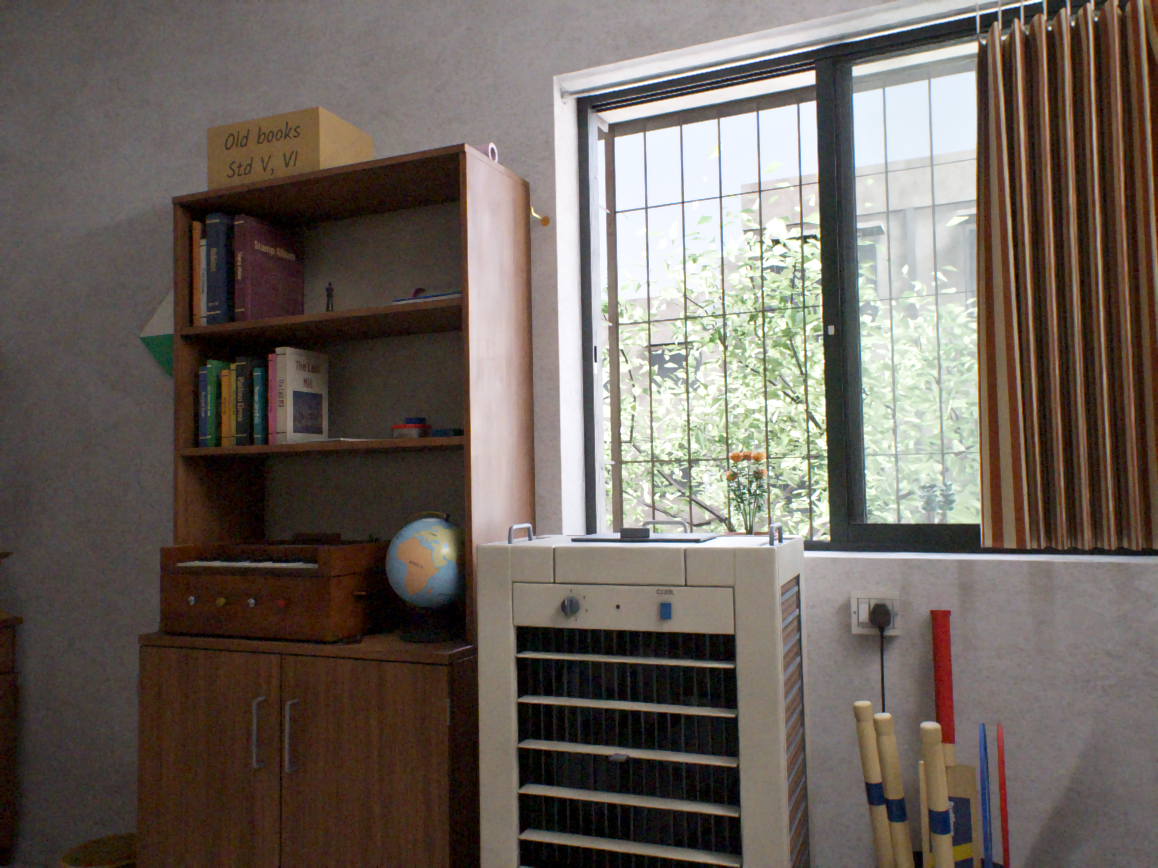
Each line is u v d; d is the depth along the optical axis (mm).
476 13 2380
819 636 1977
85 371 2903
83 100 2949
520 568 1759
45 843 2871
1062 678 1793
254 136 2307
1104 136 1868
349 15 2543
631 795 1705
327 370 2393
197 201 2346
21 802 2938
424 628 2062
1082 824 1772
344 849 1963
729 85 2303
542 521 2251
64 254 2960
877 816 1707
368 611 2135
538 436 2264
